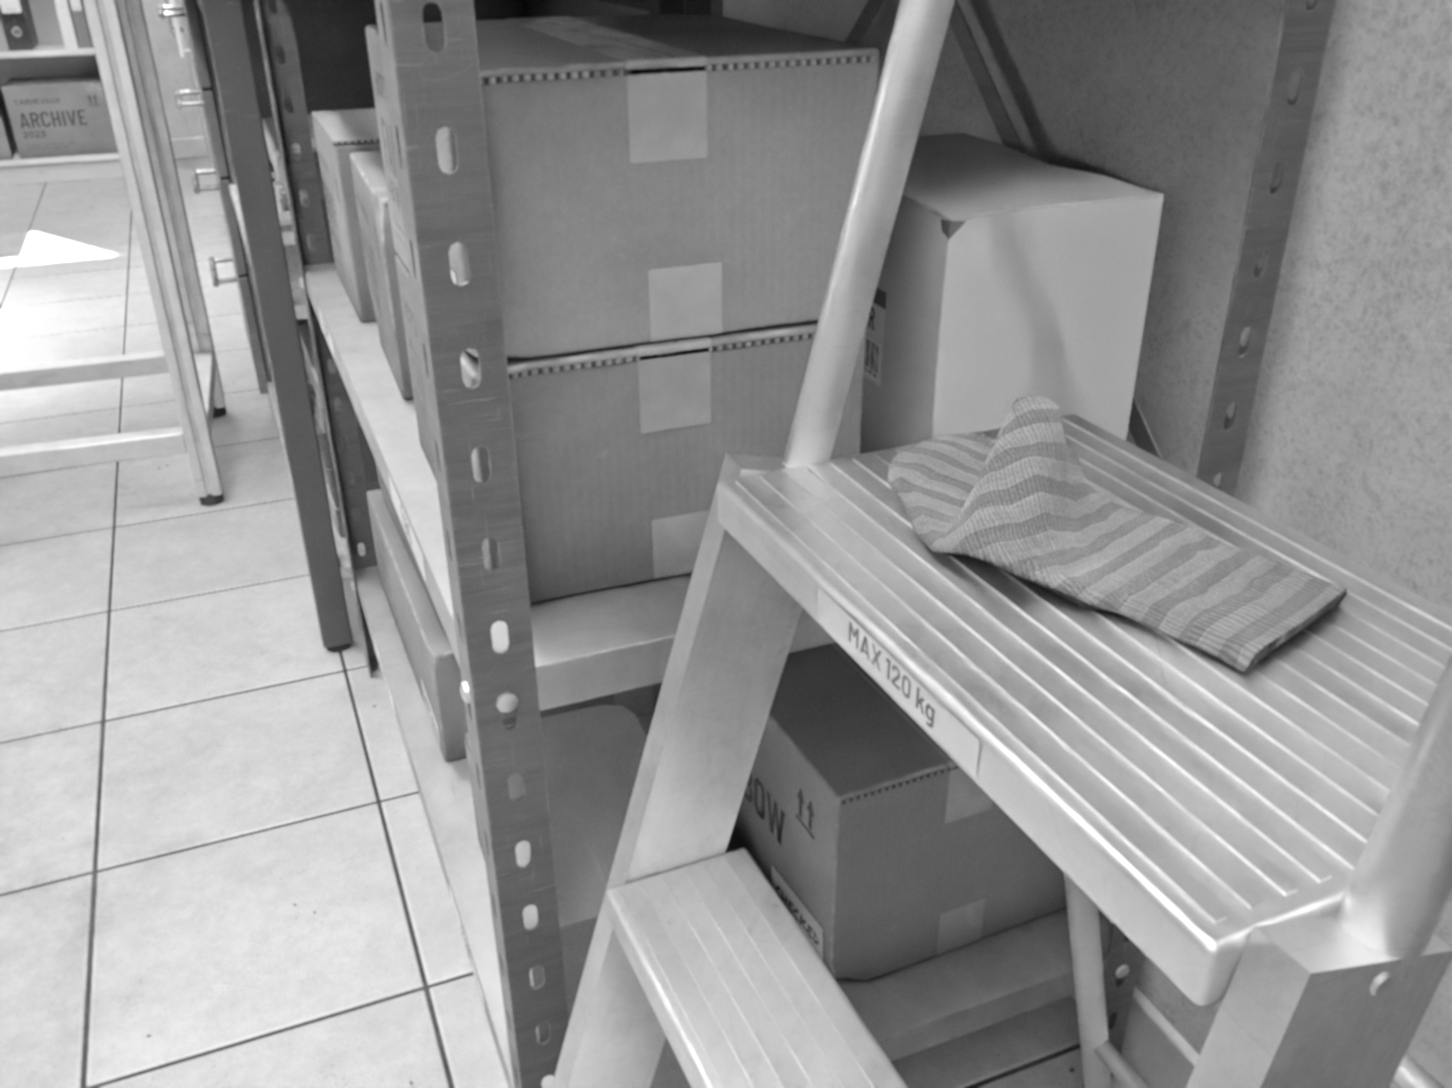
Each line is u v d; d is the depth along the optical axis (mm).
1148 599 444
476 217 560
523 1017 787
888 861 944
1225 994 319
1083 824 352
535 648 697
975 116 1066
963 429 836
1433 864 303
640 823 646
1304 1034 307
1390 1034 326
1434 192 681
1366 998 313
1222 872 332
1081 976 865
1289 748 380
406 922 1266
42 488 2207
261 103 2106
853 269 540
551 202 642
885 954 991
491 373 594
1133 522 499
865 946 976
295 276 1613
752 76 653
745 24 805
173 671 1680
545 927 761
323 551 1644
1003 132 997
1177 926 320
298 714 1590
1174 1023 1042
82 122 4572
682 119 649
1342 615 452
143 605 1840
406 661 1422
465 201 555
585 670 695
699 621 596
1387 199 709
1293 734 388
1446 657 427
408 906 1286
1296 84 752
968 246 776
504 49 677
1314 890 327
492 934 1047
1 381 2344
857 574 481
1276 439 819
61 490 2199
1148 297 908
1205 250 846
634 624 720
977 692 408
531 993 781
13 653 1722
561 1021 802
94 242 3798
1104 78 908
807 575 489
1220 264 836
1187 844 342
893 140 518
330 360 2080
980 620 450
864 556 494
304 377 1536
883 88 515
